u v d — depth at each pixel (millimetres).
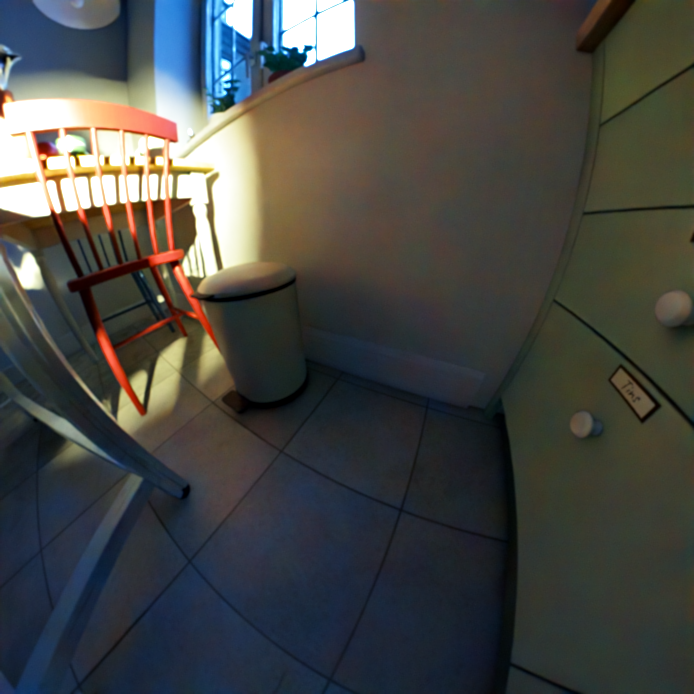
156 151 347
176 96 492
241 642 107
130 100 482
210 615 130
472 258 352
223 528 257
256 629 127
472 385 470
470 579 176
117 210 551
